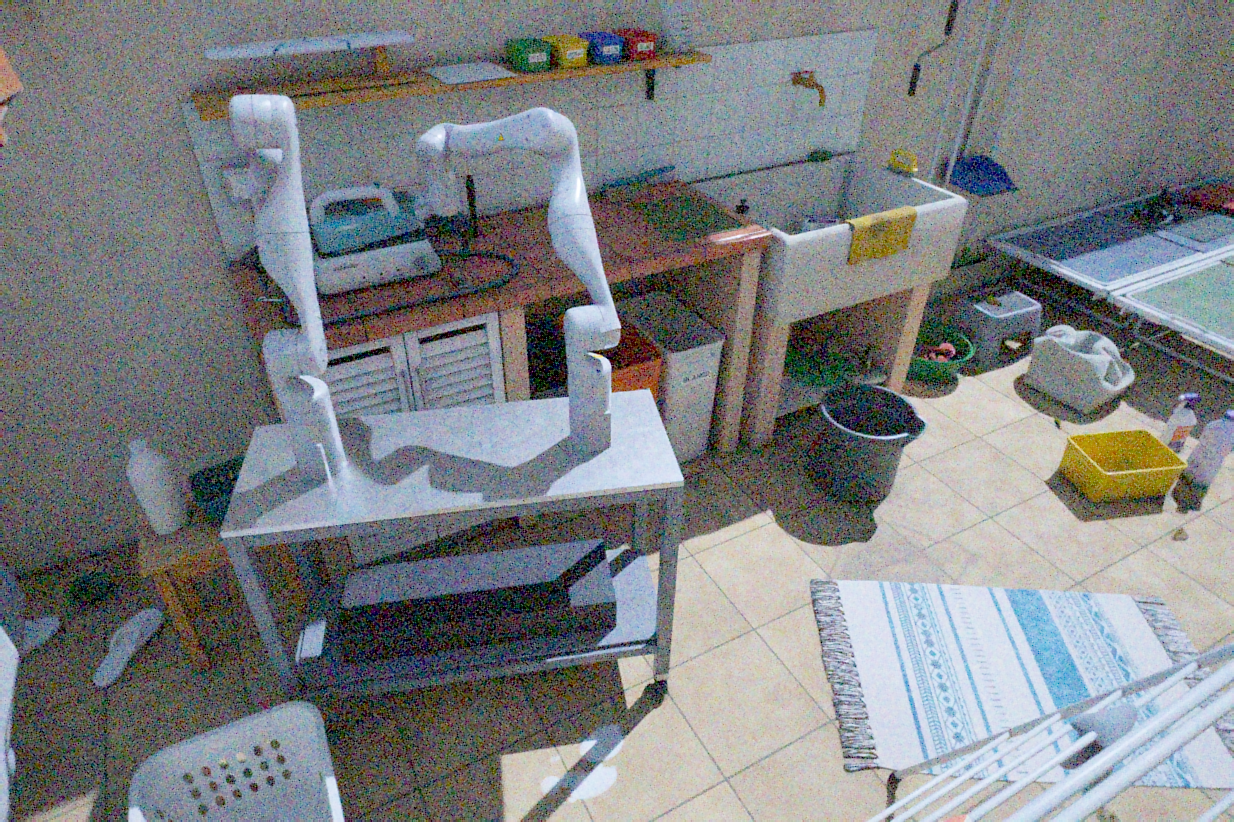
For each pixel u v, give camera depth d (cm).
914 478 278.1
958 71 316.5
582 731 196.8
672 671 211.5
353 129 216.2
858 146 311.5
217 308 224.5
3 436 214.7
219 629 222.2
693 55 234.6
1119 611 228.7
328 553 223.0
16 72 176.3
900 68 300.9
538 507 160.0
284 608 228.5
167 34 185.9
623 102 251.3
